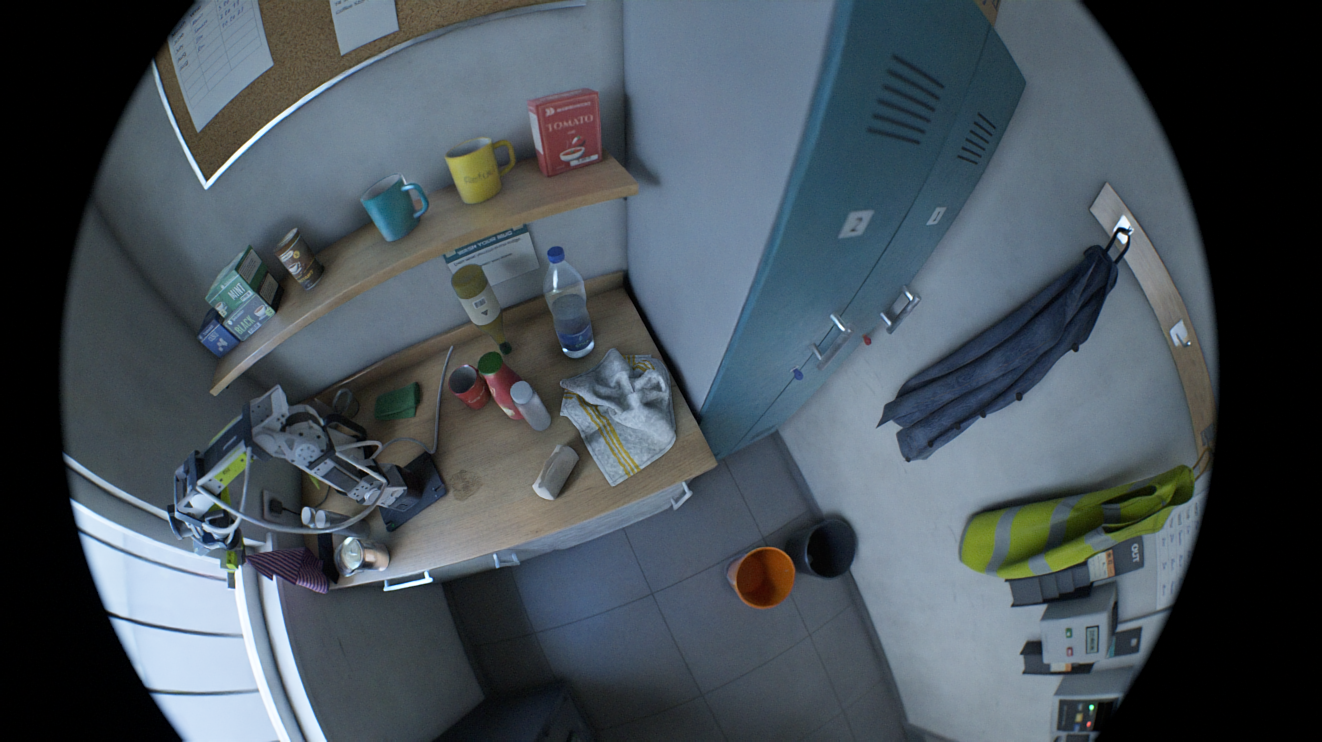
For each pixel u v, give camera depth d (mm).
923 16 93
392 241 438
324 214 409
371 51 225
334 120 286
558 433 764
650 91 421
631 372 797
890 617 973
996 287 427
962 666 509
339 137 317
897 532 924
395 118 357
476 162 407
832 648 1119
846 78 167
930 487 754
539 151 473
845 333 567
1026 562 292
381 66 262
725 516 1497
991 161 311
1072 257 211
